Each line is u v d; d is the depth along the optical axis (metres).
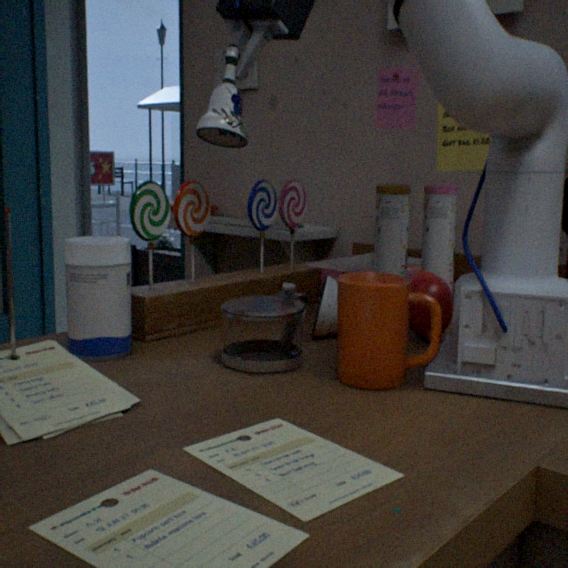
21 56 2.314
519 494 0.511
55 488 0.481
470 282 0.726
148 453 0.541
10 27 2.276
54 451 0.542
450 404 0.665
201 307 0.936
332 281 0.895
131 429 0.589
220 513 0.449
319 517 0.448
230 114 0.881
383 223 0.964
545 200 0.692
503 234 0.707
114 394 0.644
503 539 0.495
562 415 0.642
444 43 0.631
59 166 2.561
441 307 0.883
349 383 0.712
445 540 0.425
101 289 0.777
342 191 1.454
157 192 0.896
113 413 0.619
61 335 0.898
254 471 0.511
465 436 0.587
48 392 0.627
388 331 0.694
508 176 0.698
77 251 0.771
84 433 0.578
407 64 1.322
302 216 1.130
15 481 0.491
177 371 0.753
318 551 0.409
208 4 1.677
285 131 1.546
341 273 1.108
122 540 0.415
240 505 0.462
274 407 0.648
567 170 1.128
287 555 0.404
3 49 2.265
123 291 0.796
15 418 0.580
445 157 1.261
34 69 2.400
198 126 0.886
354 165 1.427
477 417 0.632
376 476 0.507
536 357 0.670
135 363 0.780
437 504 0.469
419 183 1.328
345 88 1.425
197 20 1.709
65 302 2.635
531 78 0.635
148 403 0.652
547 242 0.700
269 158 1.587
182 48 1.785
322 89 1.465
